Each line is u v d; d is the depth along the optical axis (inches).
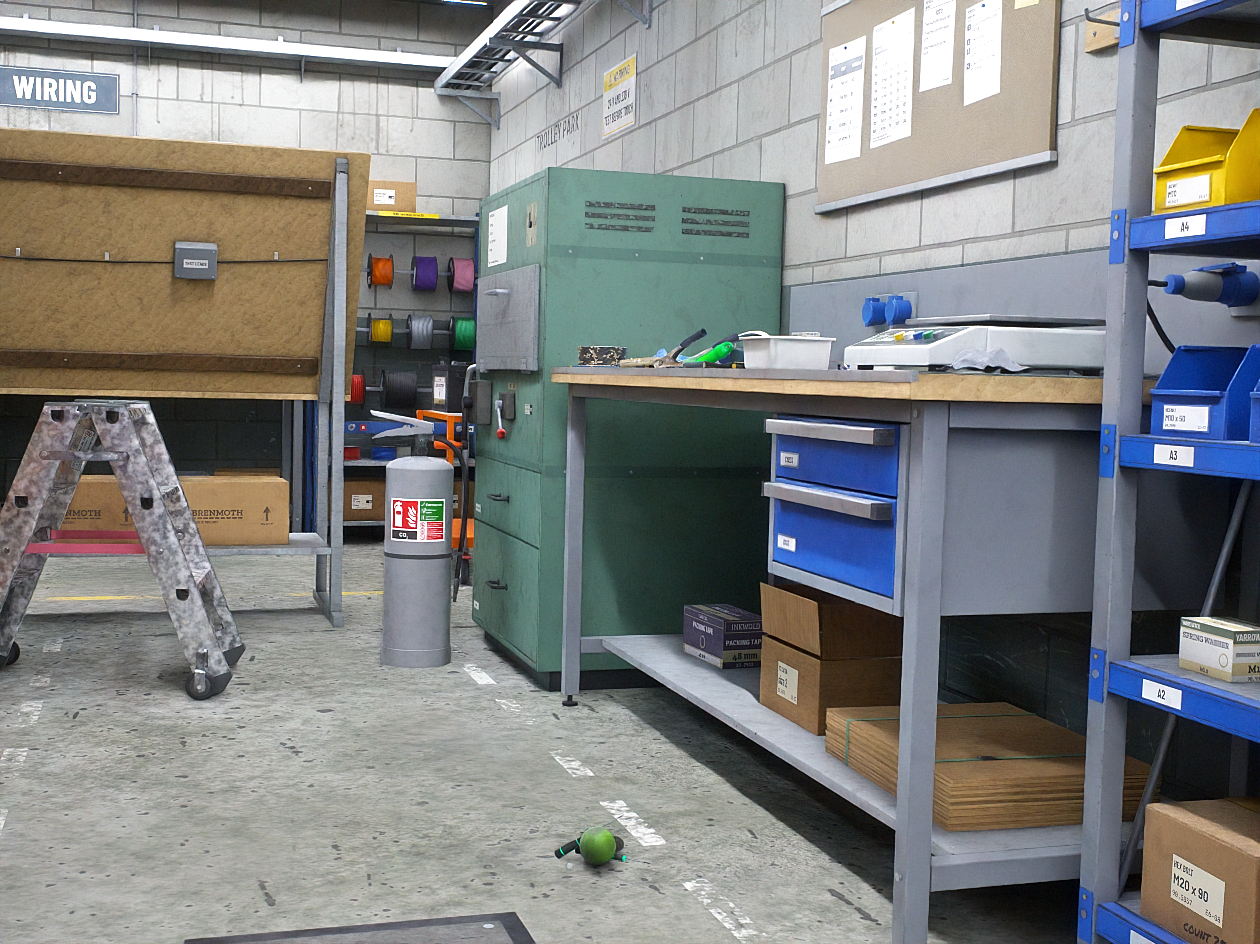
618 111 228.77
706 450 167.81
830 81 156.06
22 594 168.58
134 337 209.51
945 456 85.22
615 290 163.30
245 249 206.30
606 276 162.89
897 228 143.24
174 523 170.80
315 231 207.38
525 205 170.04
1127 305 82.64
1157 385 81.84
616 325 163.62
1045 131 118.44
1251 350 76.57
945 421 85.06
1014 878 88.60
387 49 308.53
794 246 166.22
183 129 297.67
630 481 165.38
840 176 153.73
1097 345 95.02
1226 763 99.08
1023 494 88.83
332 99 305.93
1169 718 86.29
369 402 312.55
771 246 168.43
